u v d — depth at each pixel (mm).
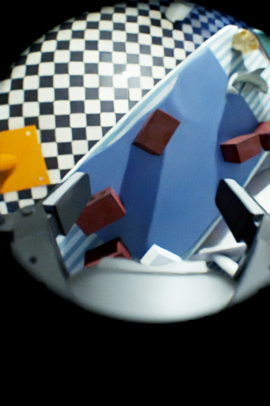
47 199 66
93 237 293
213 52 343
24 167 945
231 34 359
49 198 67
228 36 356
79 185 86
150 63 1167
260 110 409
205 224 378
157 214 333
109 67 1073
